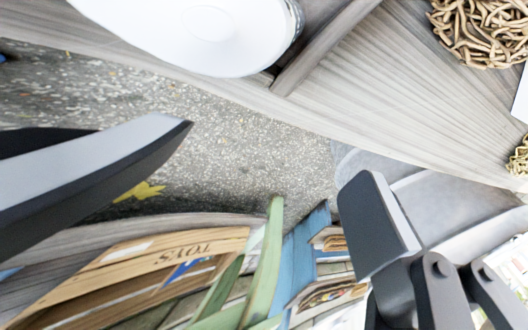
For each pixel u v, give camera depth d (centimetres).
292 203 112.6
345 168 75.1
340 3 7.4
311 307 86.9
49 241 53.3
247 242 90.2
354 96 10.5
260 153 86.8
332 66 9.2
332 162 109.9
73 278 54.4
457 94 13.8
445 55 11.7
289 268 101.8
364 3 6.4
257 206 101.4
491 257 35.3
